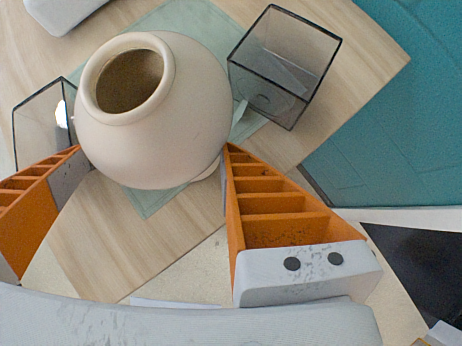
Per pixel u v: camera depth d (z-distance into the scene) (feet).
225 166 0.357
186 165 0.369
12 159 0.907
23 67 0.990
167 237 0.806
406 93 1.020
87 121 0.338
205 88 0.346
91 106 0.302
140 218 0.822
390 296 3.147
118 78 0.488
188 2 0.953
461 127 0.803
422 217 1.410
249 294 0.171
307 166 3.168
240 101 0.821
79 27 0.991
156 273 0.791
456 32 0.572
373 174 1.821
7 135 0.931
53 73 0.958
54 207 0.332
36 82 0.961
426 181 1.249
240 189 0.324
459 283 3.004
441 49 0.682
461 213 1.006
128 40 0.321
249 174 0.363
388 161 1.527
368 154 1.717
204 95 0.345
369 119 1.447
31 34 1.028
